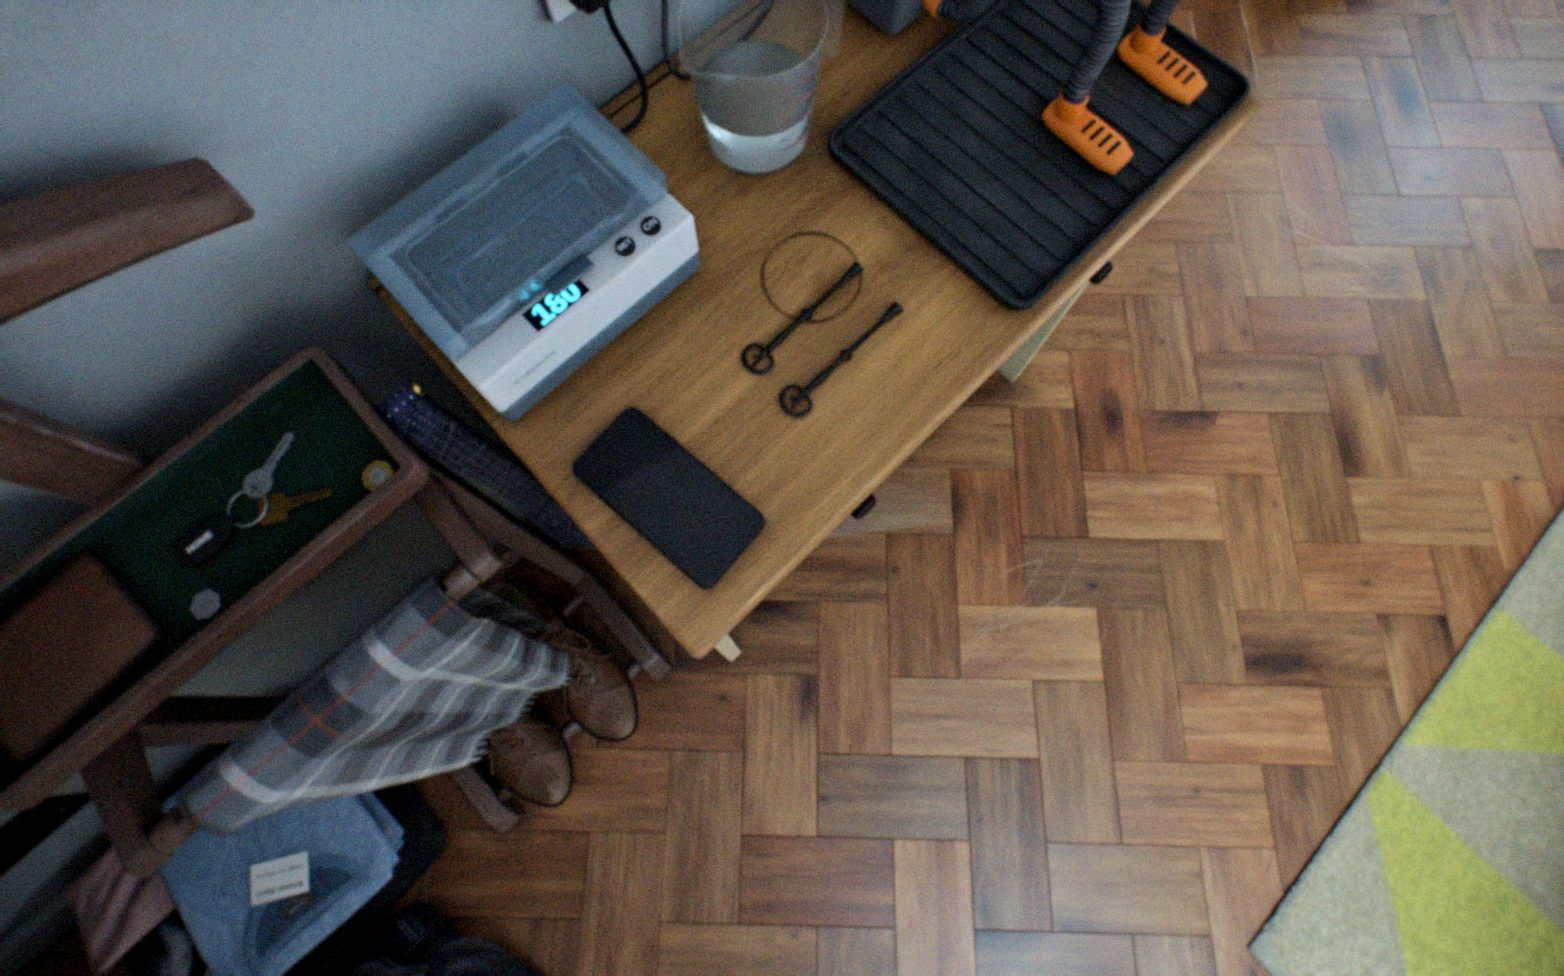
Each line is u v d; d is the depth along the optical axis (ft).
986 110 2.675
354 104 2.039
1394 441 4.959
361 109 2.063
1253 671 4.507
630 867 4.182
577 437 2.307
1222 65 2.699
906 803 4.283
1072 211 2.544
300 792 2.238
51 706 1.906
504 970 3.898
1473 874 4.152
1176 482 4.872
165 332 2.107
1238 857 4.197
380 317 2.657
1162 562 4.710
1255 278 5.338
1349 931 4.067
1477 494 4.846
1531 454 4.930
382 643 2.155
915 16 2.752
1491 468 4.901
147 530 2.112
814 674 4.503
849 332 2.418
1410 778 4.304
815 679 4.493
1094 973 4.025
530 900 4.132
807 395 2.350
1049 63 2.741
